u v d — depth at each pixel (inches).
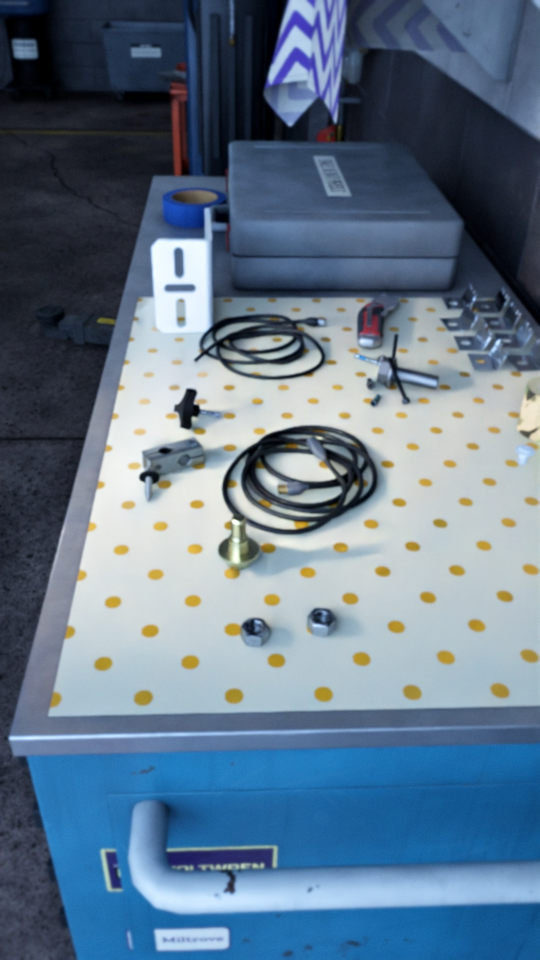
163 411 33.07
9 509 93.64
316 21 43.76
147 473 28.28
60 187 202.15
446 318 41.14
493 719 20.75
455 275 44.30
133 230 176.18
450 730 20.55
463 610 23.93
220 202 52.49
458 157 59.57
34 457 102.61
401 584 24.80
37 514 92.98
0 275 153.03
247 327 39.49
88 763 20.97
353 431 32.10
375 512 27.77
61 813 22.26
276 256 47.01
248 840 23.39
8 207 187.79
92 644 22.51
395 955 28.15
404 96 77.32
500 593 24.56
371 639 22.89
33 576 84.34
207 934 26.61
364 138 99.26
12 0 270.23
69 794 21.74
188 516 27.37
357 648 22.60
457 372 36.46
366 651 22.51
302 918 26.29
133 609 23.67
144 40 277.90
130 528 26.77
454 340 39.22
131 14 295.44
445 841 23.88
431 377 34.12
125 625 23.13
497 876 20.44
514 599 24.36
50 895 57.13
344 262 43.13
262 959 27.89
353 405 33.81
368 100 96.36
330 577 24.99
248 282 43.57
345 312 41.72
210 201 54.69
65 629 23.02
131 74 284.59
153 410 33.12
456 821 23.27
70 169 216.30
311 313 41.52
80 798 21.88
